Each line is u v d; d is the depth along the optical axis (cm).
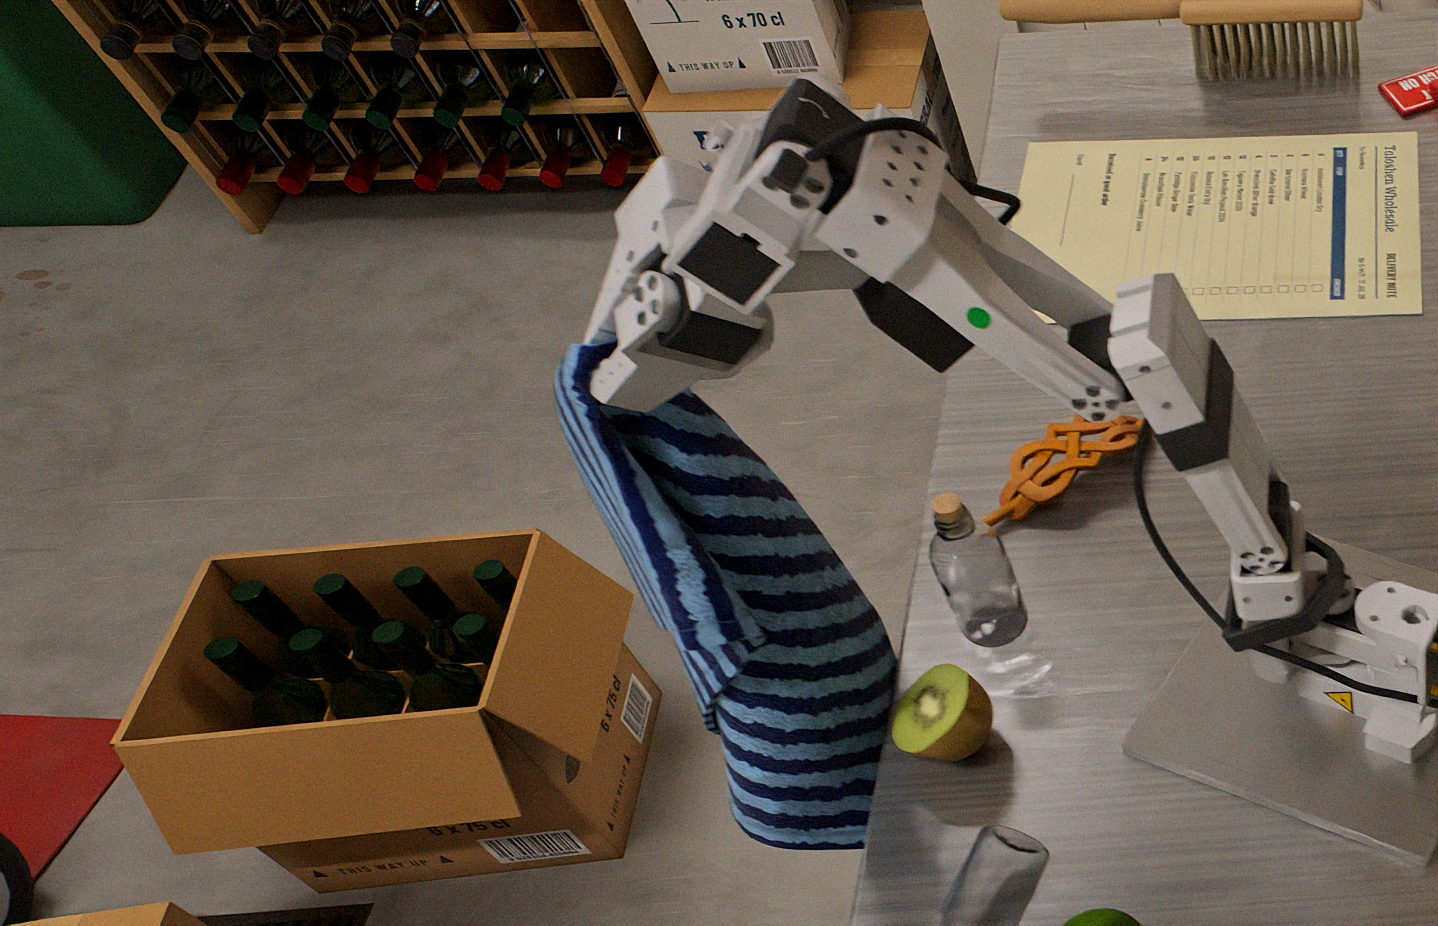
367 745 157.2
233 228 258.4
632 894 179.2
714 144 55.8
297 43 233.1
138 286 249.7
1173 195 108.0
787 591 71.3
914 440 224.4
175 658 163.8
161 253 254.7
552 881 180.7
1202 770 77.0
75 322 244.6
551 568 171.1
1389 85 114.8
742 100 235.7
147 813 188.9
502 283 248.8
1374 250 103.5
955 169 256.2
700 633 65.0
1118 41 120.5
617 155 243.6
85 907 181.3
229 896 181.4
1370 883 73.6
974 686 76.7
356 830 161.3
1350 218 105.7
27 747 194.7
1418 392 95.0
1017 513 88.8
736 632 65.8
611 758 182.0
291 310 245.6
